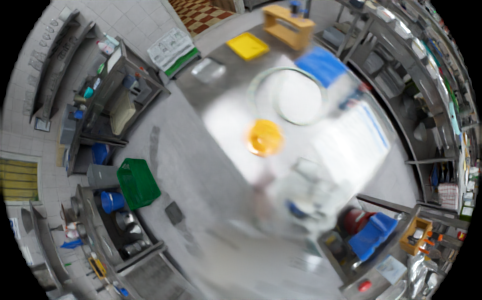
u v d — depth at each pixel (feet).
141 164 4.673
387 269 0.592
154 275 2.859
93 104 2.573
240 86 1.451
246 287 0.173
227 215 4.141
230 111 1.438
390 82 2.247
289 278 0.179
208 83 1.509
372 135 1.099
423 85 0.958
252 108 1.369
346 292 0.836
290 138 1.293
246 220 0.358
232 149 1.389
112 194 3.795
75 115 2.279
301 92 1.315
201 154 4.522
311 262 0.201
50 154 2.073
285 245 0.257
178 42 3.590
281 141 1.094
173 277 3.383
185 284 3.466
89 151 4.946
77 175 3.523
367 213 2.120
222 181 4.290
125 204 4.235
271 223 0.339
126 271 2.100
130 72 4.410
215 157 4.417
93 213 2.407
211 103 1.493
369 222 1.519
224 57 1.546
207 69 1.557
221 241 0.278
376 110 1.103
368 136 1.111
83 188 2.556
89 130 3.071
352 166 1.129
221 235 0.300
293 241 0.263
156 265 3.287
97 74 2.544
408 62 1.088
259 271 0.205
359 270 1.023
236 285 0.178
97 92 2.443
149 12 2.641
